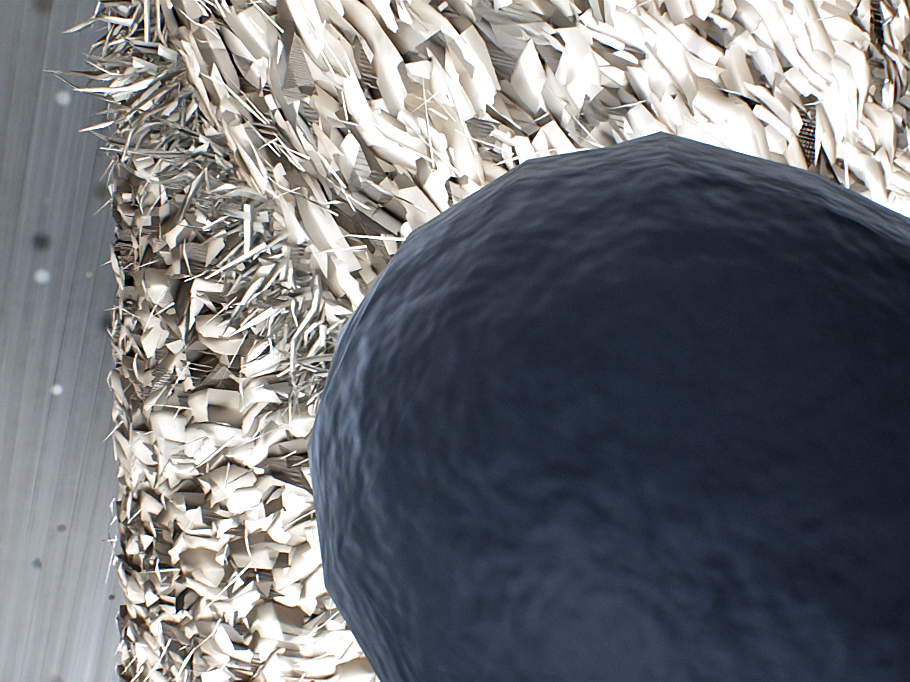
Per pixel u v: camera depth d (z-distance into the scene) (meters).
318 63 0.108
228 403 0.126
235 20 0.111
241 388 0.123
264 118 0.110
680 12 0.106
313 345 0.112
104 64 0.115
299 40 0.109
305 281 0.112
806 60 0.112
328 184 0.111
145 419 0.140
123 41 0.116
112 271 0.197
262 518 0.126
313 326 0.111
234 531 0.129
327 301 0.112
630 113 0.106
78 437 0.204
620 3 0.105
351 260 0.111
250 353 0.122
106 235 0.195
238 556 0.128
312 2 0.107
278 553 0.126
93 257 0.196
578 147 0.107
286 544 0.126
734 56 0.108
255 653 0.129
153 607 0.142
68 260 0.194
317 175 0.111
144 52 0.117
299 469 0.122
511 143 0.106
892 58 0.119
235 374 0.125
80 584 0.213
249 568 0.128
